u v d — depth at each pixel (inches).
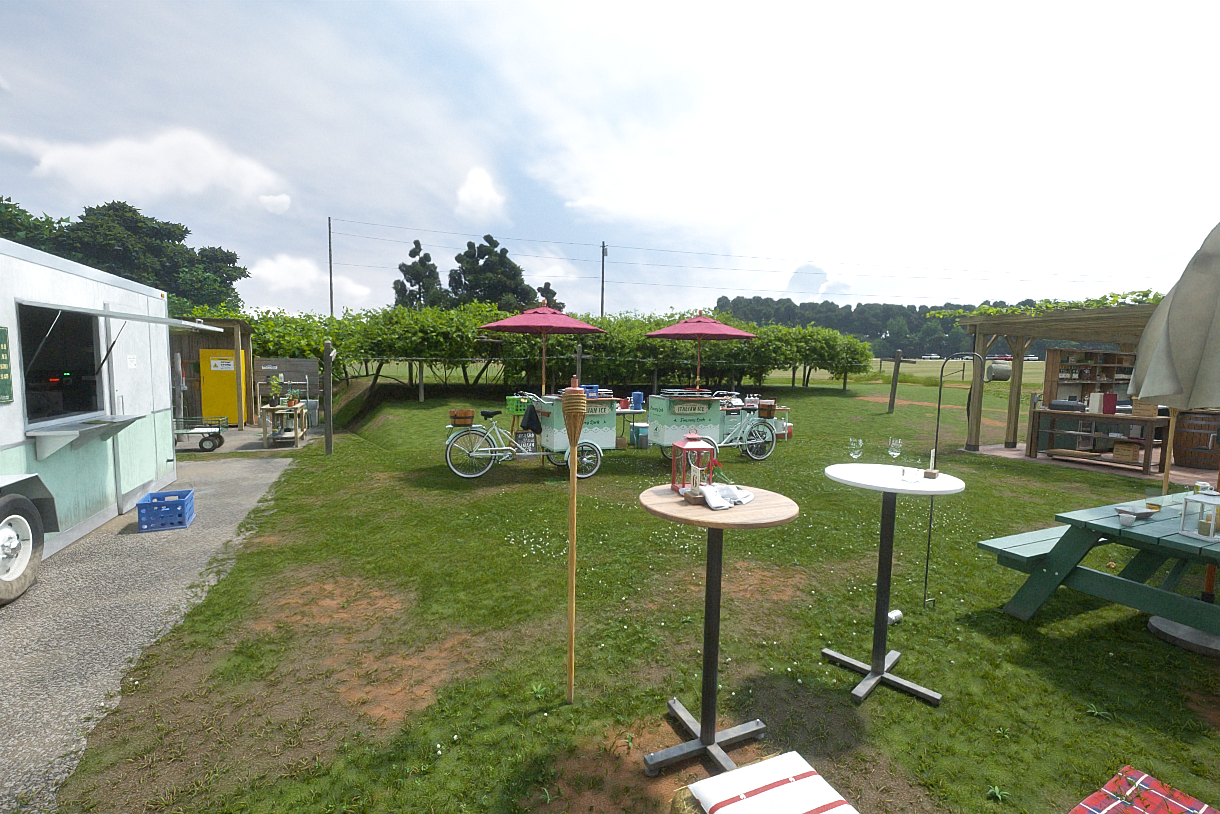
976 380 405.52
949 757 84.05
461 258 1844.29
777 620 128.59
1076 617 133.26
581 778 78.33
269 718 89.60
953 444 444.44
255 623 122.19
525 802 73.85
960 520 216.84
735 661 109.54
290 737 85.04
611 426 295.00
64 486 168.52
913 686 100.04
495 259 1803.72
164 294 252.30
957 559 172.01
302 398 579.76
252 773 78.06
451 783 76.93
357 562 160.22
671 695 98.37
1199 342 117.91
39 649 109.56
